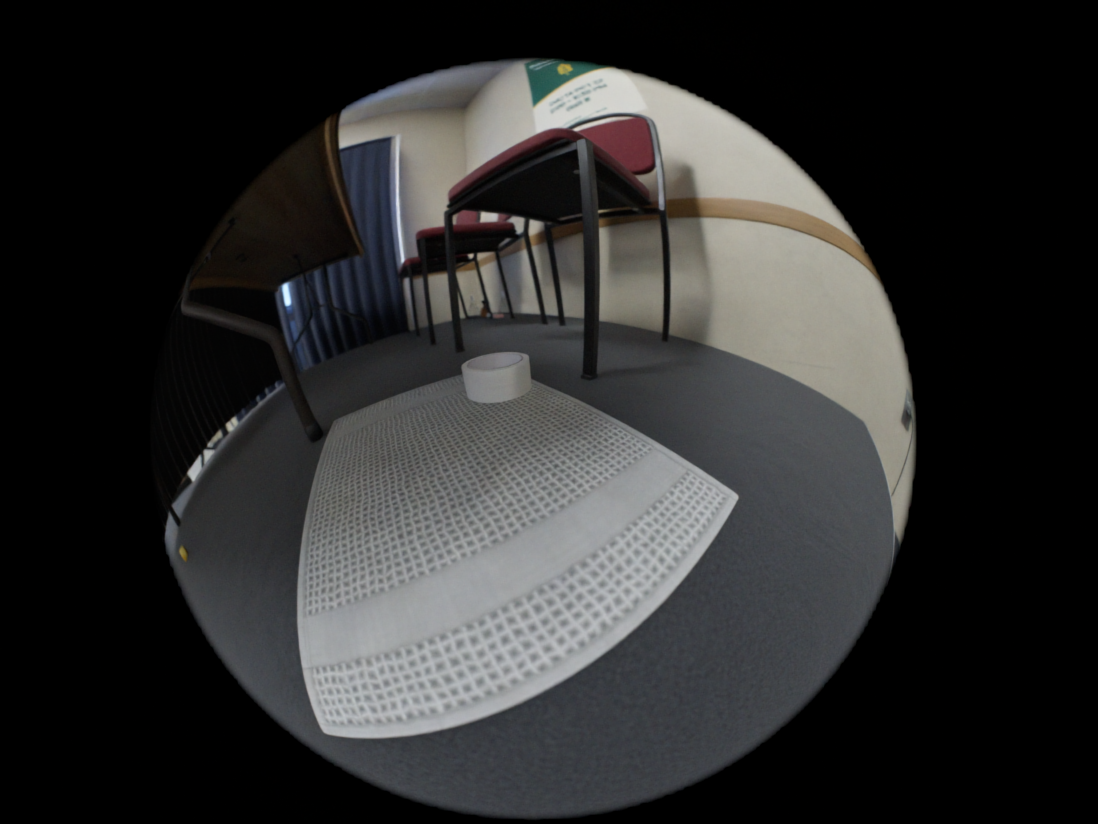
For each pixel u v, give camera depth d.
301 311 1.170
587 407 0.293
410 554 0.140
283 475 0.219
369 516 0.167
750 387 0.345
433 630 0.097
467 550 0.144
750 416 0.257
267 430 0.372
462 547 0.145
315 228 0.469
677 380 0.368
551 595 0.116
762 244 0.323
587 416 0.275
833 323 0.235
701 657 0.069
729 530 0.131
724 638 0.073
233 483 0.200
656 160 0.290
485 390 0.311
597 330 0.337
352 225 0.632
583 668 0.081
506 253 1.475
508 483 0.194
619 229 0.727
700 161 0.270
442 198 1.438
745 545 0.117
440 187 1.351
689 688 0.057
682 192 0.421
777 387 0.350
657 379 0.372
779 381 0.383
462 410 0.312
